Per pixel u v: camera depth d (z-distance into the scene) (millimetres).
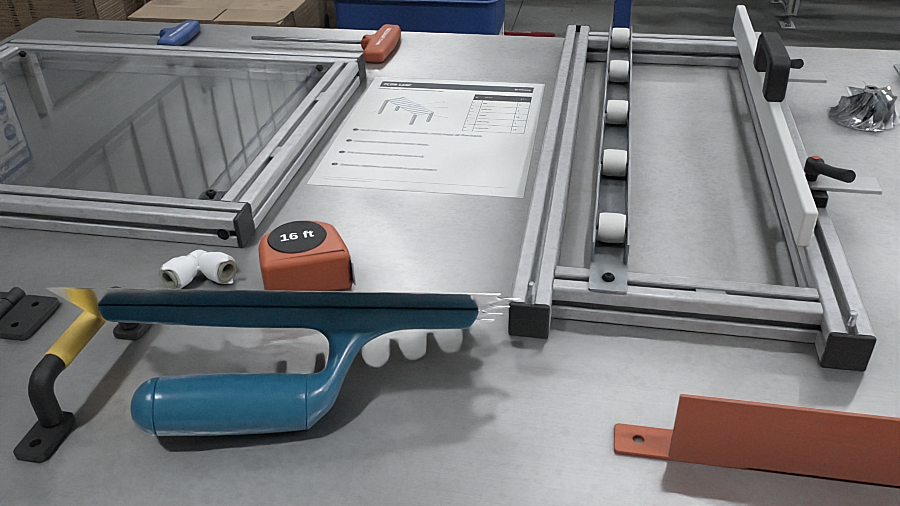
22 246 714
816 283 589
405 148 851
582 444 506
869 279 640
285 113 935
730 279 645
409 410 535
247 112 940
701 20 3683
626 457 497
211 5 2379
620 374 558
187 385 496
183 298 491
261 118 925
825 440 461
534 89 972
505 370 564
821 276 595
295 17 2333
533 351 580
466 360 574
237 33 1172
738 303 572
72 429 529
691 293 583
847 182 624
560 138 816
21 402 551
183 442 517
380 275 663
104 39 1167
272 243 636
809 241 582
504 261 675
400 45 1112
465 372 564
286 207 758
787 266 658
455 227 721
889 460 460
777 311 568
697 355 572
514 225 721
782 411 454
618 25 2424
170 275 639
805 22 3622
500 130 881
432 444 510
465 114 918
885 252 670
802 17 3680
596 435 512
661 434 507
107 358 586
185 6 2378
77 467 502
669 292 584
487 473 489
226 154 852
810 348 575
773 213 726
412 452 505
